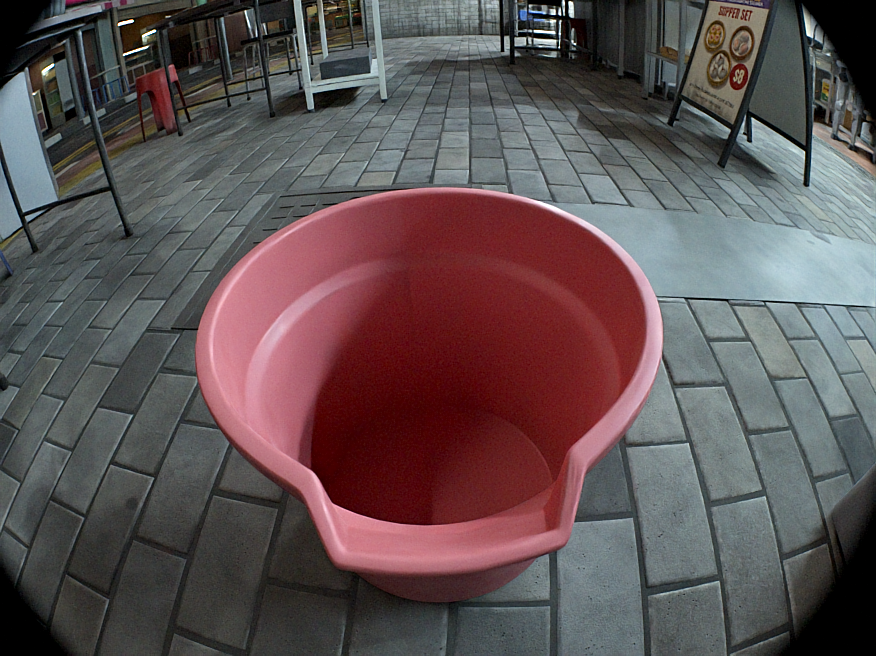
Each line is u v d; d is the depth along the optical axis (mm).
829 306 691
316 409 463
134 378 668
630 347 291
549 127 1603
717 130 1776
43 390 646
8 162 1277
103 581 375
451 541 208
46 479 485
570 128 1591
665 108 2053
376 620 379
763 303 719
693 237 915
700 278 789
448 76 2639
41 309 875
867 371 532
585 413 374
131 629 333
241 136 1860
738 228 954
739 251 866
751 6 962
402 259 456
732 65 1172
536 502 245
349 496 493
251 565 426
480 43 4905
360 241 433
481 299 469
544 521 204
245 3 1983
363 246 437
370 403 548
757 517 400
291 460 199
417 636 363
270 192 1229
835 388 524
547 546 166
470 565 163
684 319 699
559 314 404
